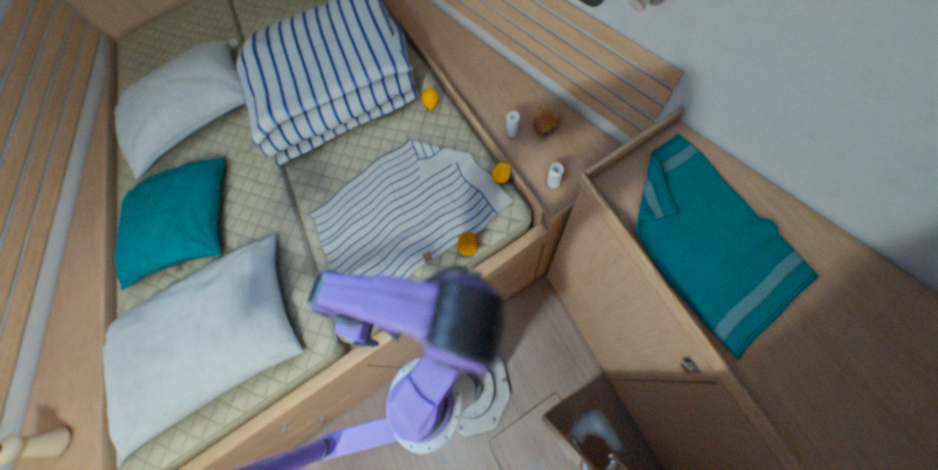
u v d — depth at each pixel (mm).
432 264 1037
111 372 895
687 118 866
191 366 882
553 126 1130
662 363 895
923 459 592
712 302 717
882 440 608
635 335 975
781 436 628
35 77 1291
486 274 1071
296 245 1121
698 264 747
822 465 606
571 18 939
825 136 658
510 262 1133
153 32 1620
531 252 1192
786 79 648
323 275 444
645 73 873
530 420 1500
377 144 1221
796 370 661
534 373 1563
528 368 1574
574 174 1094
